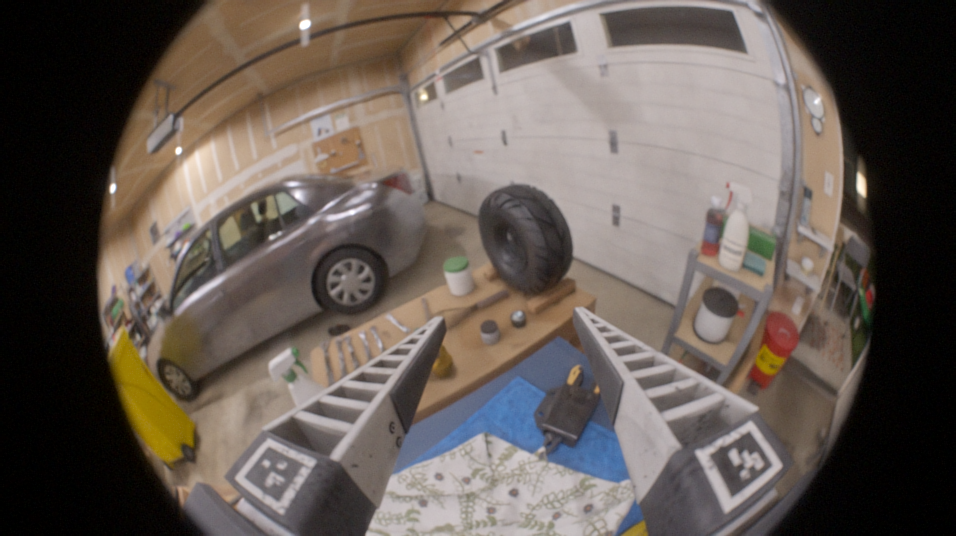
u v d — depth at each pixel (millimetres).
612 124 1456
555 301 839
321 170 3762
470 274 950
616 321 1668
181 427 718
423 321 876
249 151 2847
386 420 63
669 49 812
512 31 1561
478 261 2679
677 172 1228
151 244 1746
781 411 595
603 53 1178
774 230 698
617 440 294
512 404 390
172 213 2057
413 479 283
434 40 2573
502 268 920
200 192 2431
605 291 1948
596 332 95
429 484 277
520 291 891
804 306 651
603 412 344
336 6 1264
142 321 1336
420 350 97
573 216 2191
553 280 766
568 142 1855
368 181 2075
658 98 1081
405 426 71
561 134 1870
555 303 836
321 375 712
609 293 1919
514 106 2122
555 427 306
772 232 707
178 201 2104
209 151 2288
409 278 2643
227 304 1456
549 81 1667
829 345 546
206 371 1384
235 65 1142
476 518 233
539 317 798
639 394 54
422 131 4038
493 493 264
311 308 1962
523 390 409
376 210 2013
